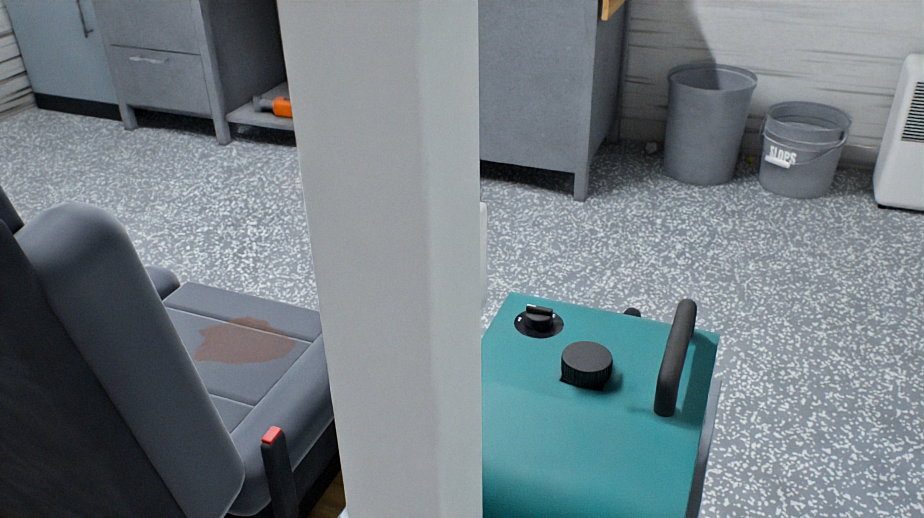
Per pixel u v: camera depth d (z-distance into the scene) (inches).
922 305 84.04
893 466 64.61
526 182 111.56
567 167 104.28
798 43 108.38
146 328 28.49
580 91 98.40
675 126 107.56
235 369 45.72
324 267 18.40
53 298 24.84
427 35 14.85
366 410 20.35
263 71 132.95
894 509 60.84
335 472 49.01
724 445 66.99
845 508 61.01
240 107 139.82
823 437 67.58
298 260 94.39
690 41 113.59
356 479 21.96
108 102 133.87
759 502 61.67
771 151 105.14
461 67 16.76
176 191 111.17
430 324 18.06
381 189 16.66
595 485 29.40
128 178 115.18
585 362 33.08
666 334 36.19
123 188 112.32
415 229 16.85
